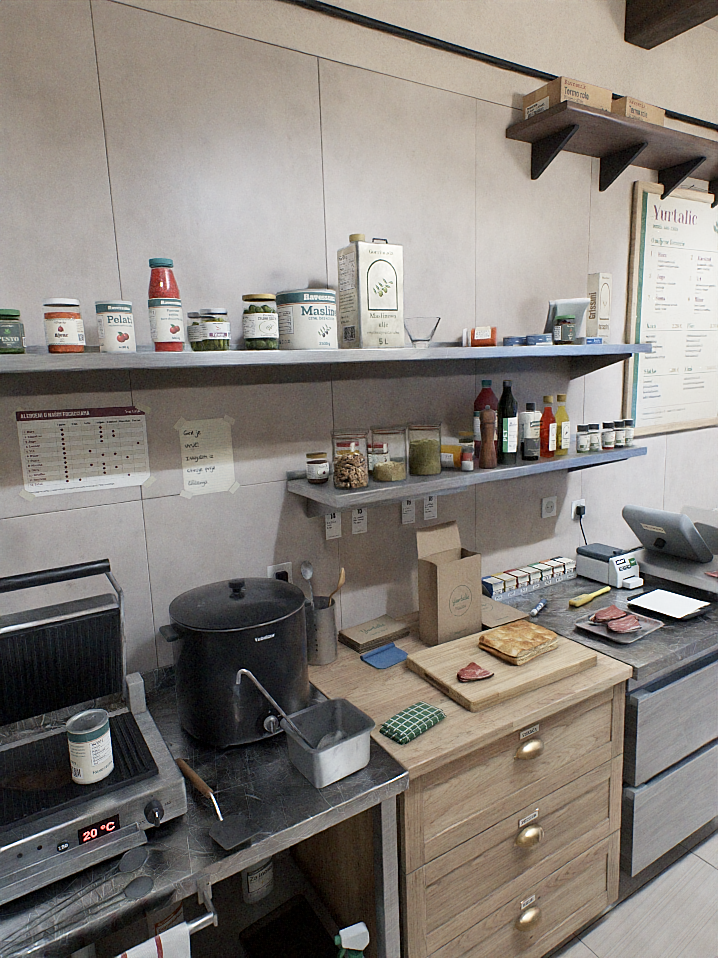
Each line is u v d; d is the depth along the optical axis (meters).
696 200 2.713
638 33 2.325
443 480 1.791
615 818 1.832
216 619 1.399
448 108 1.994
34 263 1.440
